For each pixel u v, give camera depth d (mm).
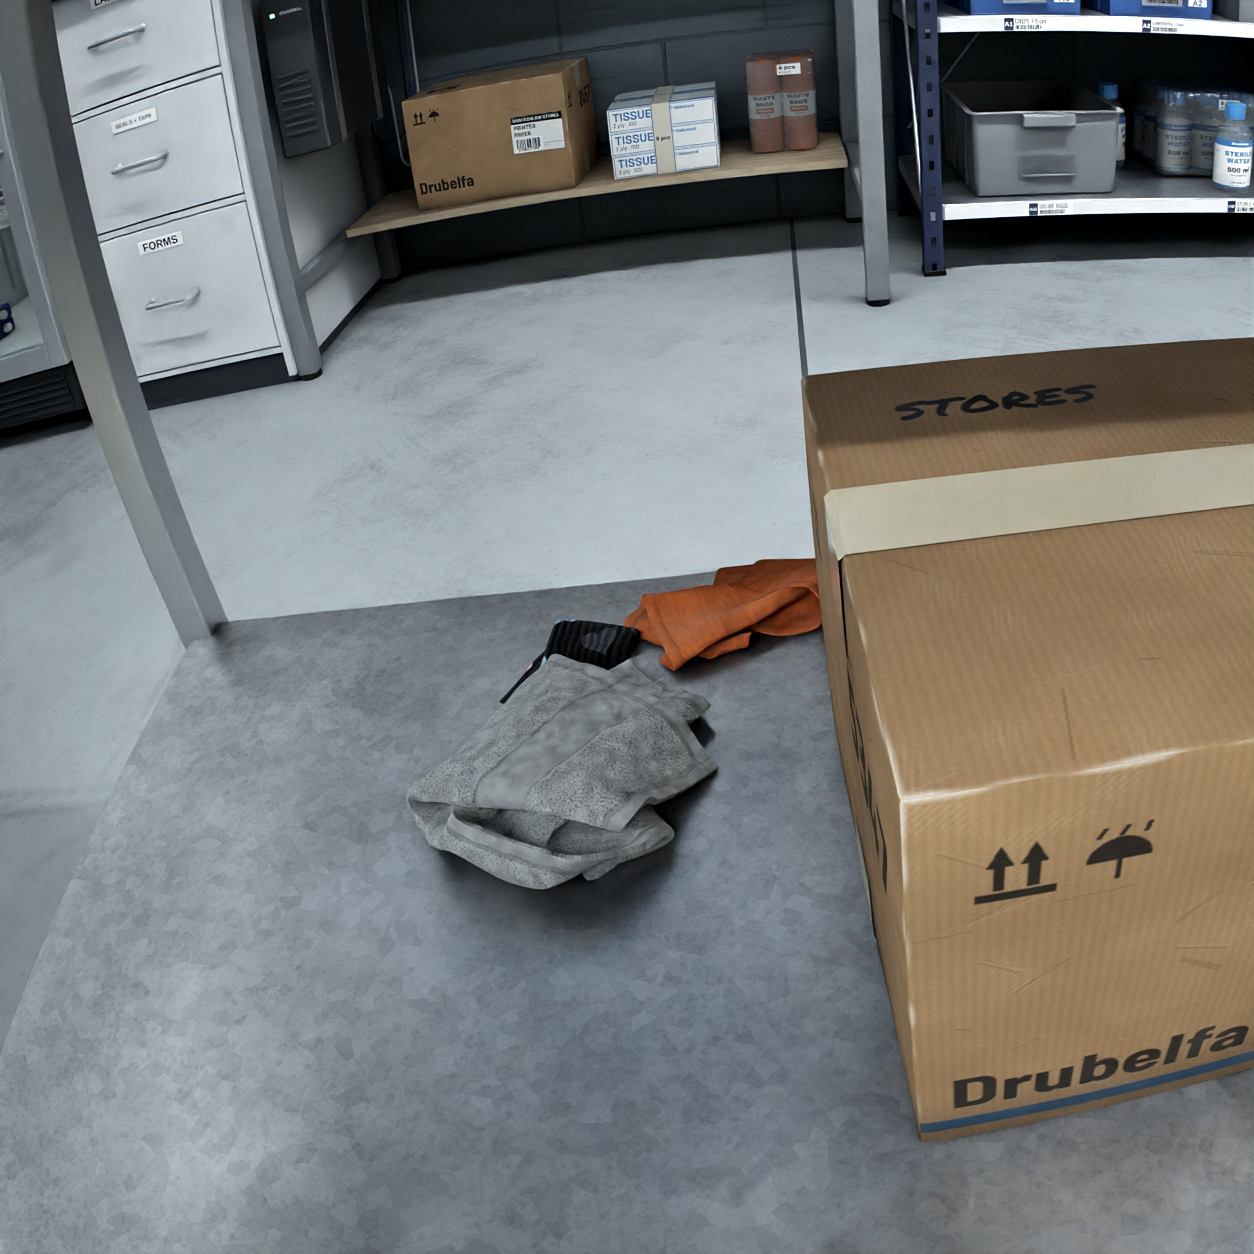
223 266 1614
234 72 1433
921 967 355
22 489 1522
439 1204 402
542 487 1396
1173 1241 392
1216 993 404
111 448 657
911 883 328
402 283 2212
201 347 1689
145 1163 388
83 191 571
